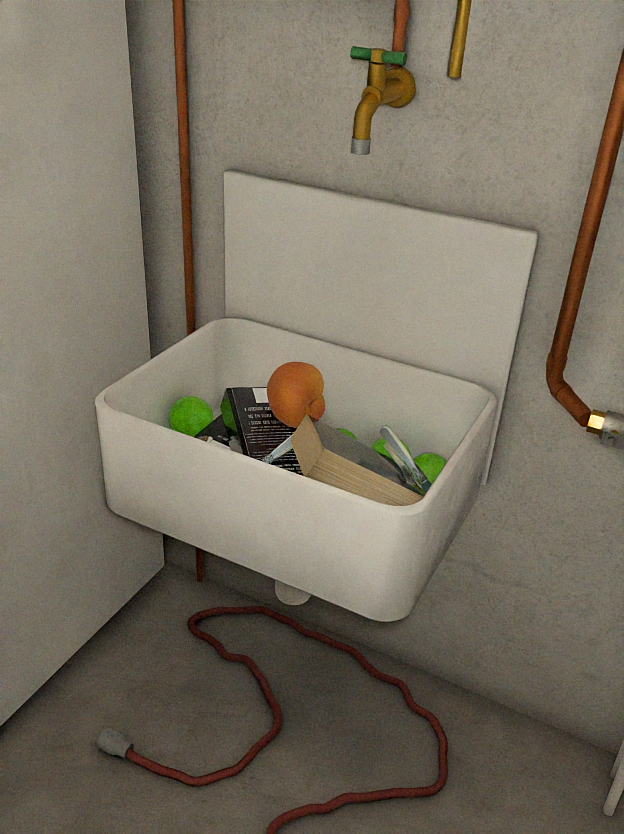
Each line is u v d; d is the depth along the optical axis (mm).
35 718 1335
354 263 1115
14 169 992
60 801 1216
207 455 949
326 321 1182
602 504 1131
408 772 1285
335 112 1049
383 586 915
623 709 1284
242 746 1309
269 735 1313
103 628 1506
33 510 1208
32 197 1030
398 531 870
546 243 999
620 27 859
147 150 1215
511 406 1127
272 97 1081
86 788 1236
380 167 1055
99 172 1127
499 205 1005
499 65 931
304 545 943
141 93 1174
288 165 1116
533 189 977
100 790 1234
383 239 1078
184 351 1174
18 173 999
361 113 921
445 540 1021
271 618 1548
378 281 1111
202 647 1479
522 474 1170
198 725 1338
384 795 1237
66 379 1189
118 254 1213
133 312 1288
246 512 964
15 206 1010
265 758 1293
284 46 1040
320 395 1084
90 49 1048
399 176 1048
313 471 985
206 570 1623
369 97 927
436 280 1069
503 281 1027
